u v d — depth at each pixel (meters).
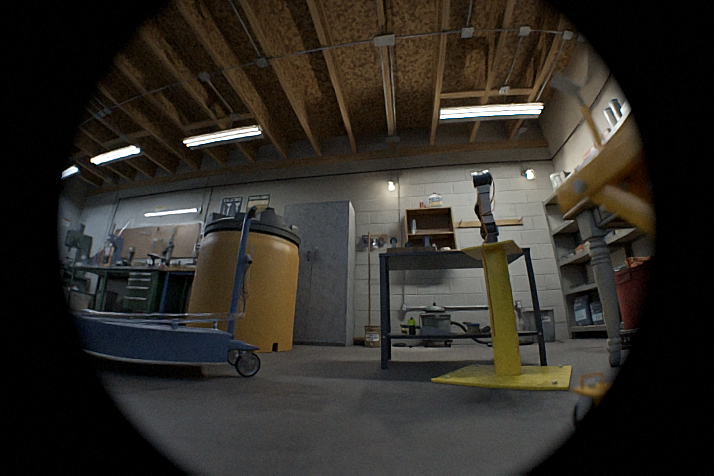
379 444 0.466
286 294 2.294
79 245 4.376
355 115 3.994
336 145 4.386
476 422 0.559
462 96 3.104
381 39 2.422
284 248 2.369
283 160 4.423
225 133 3.350
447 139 4.052
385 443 0.470
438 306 2.911
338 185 4.098
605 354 1.267
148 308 3.158
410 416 0.628
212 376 0.999
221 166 4.697
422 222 3.634
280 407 0.680
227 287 2.015
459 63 3.080
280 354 1.937
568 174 3.002
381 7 2.157
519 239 3.324
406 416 0.629
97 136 3.708
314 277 3.131
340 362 1.620
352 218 3.566
